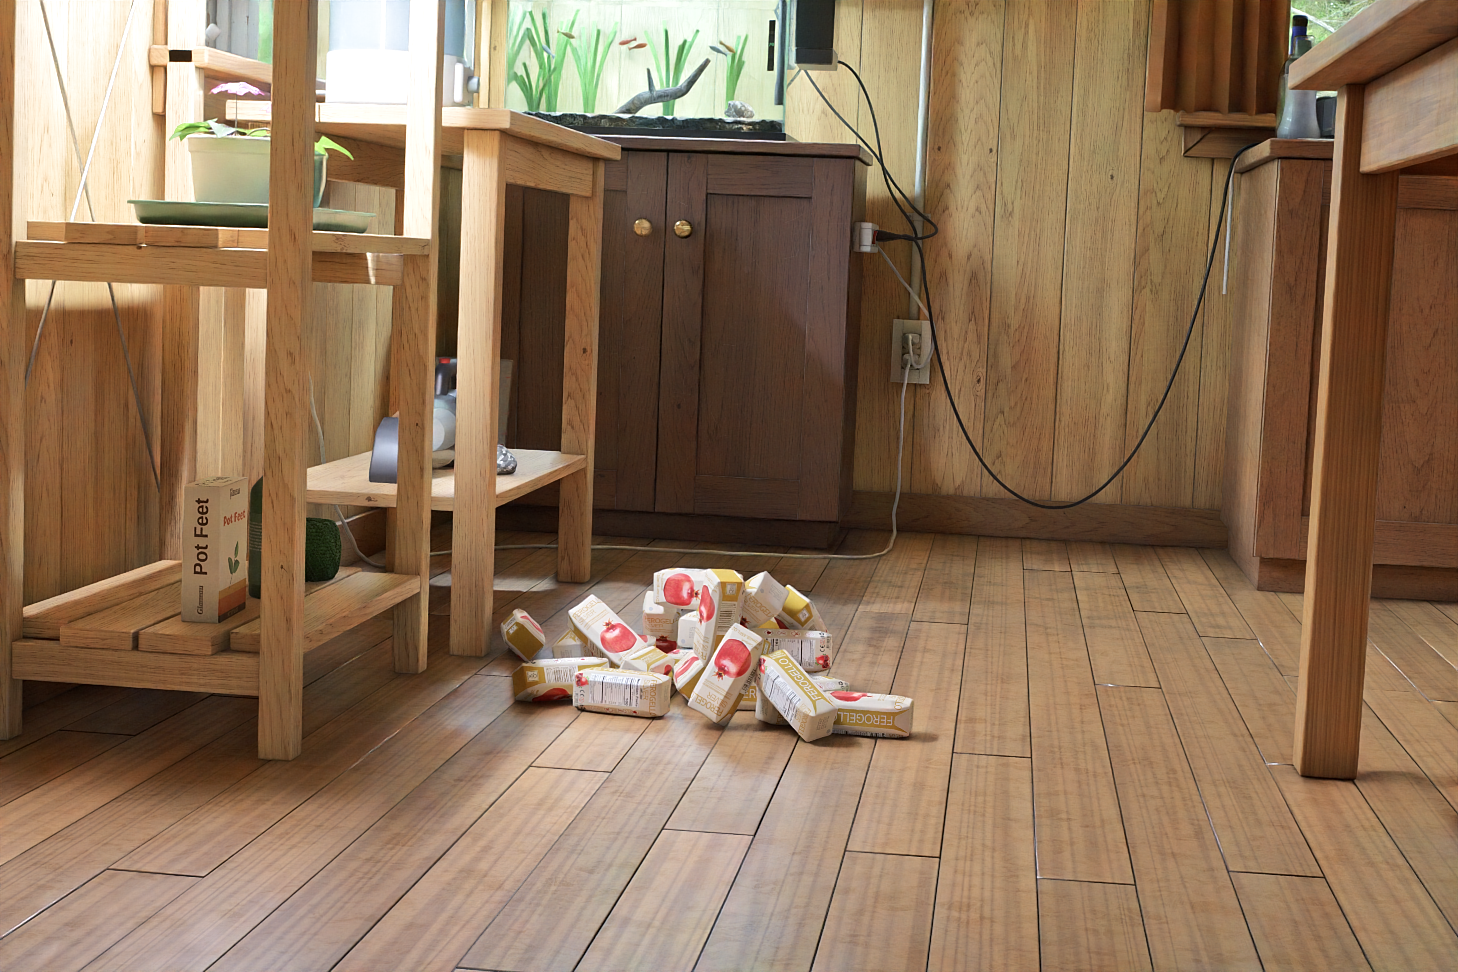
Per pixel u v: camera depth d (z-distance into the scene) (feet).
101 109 8.061
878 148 13.440
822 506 12.959
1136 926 5.737
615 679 8.101
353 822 6.447
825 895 5.908
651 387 13.017
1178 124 13.587
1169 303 13.848
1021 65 13.822
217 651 7.225
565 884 5.903
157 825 6.321
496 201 8.966
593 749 7.540
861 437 14.169
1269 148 11.621
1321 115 12.428
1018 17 13.796
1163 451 13.940
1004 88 13.848
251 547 7.928
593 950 5.354
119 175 8.434
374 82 9.017
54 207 7.870
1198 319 13.836
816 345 12.873
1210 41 13.411
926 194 13.972
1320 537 7.461
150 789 6.731
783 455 12.985
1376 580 12.002
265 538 7.101
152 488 8.939
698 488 13.040
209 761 7.130
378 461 9.559
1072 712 8.520
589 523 11.382
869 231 12.961
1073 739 8.022
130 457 8.693
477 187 8.968
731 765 7.384
